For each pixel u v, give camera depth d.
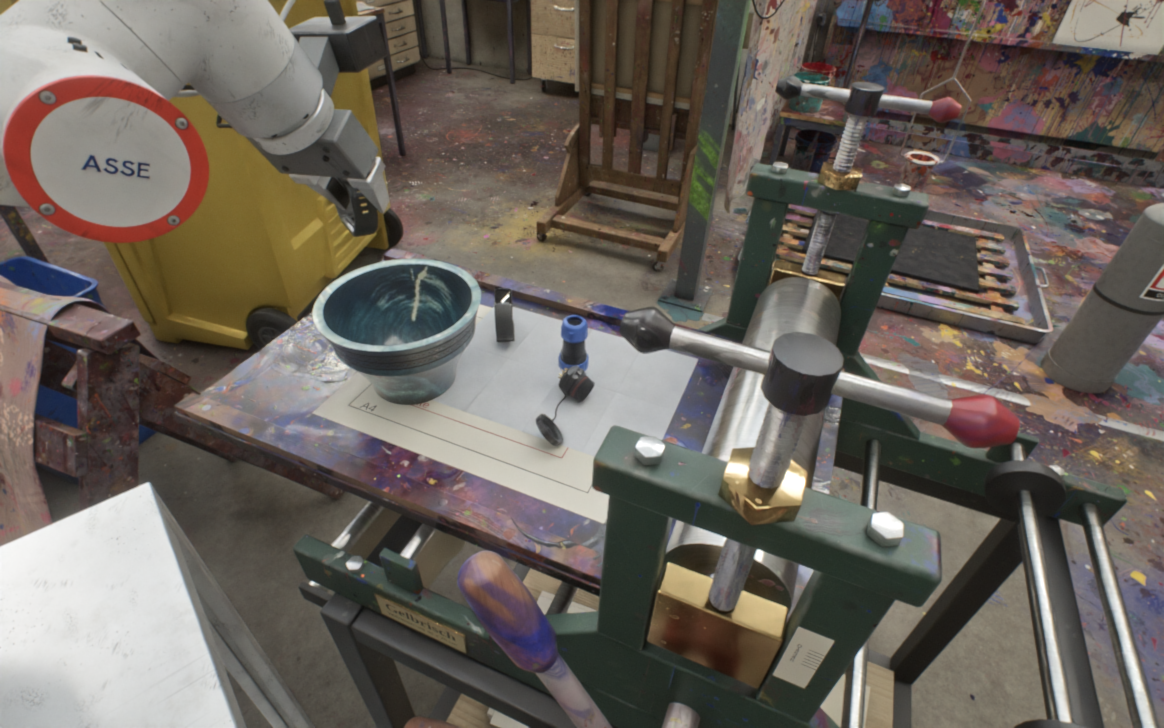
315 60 0.492
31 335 0.911
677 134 2.582
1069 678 0.647
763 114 2.908
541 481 0.627
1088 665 0.658
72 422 1.549
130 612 0.540
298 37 0.501
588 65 2.511
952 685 1.309
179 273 1.930
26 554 0.581
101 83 0.273
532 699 0.614
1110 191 3.386
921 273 2.514
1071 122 3.626
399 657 0.659
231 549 1.505
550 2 3.983
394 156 3.445
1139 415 1.985
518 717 0.619
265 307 1.979
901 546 0.314
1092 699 0.631
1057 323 2.376
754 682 0.435
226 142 1.601
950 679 1.319
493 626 0.340
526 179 3.261
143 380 1.009
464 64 4.964
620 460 0.353
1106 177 3.501
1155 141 3.524
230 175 1.663
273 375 0.739
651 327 0.291
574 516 0.596
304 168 0.521
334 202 0.581
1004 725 1.251
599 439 0.674
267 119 0.440
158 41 0.364
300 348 0.780
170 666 0.506
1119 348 1.942
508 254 2.649
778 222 0.715
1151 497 1.724
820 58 3.987
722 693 0.467
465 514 0.579
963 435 0.256
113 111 0.280
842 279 0.735
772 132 3.316
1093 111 3.556
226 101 0.423
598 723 0.400
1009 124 3.752
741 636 0.407
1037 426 1.930
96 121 0.278
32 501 0.984
